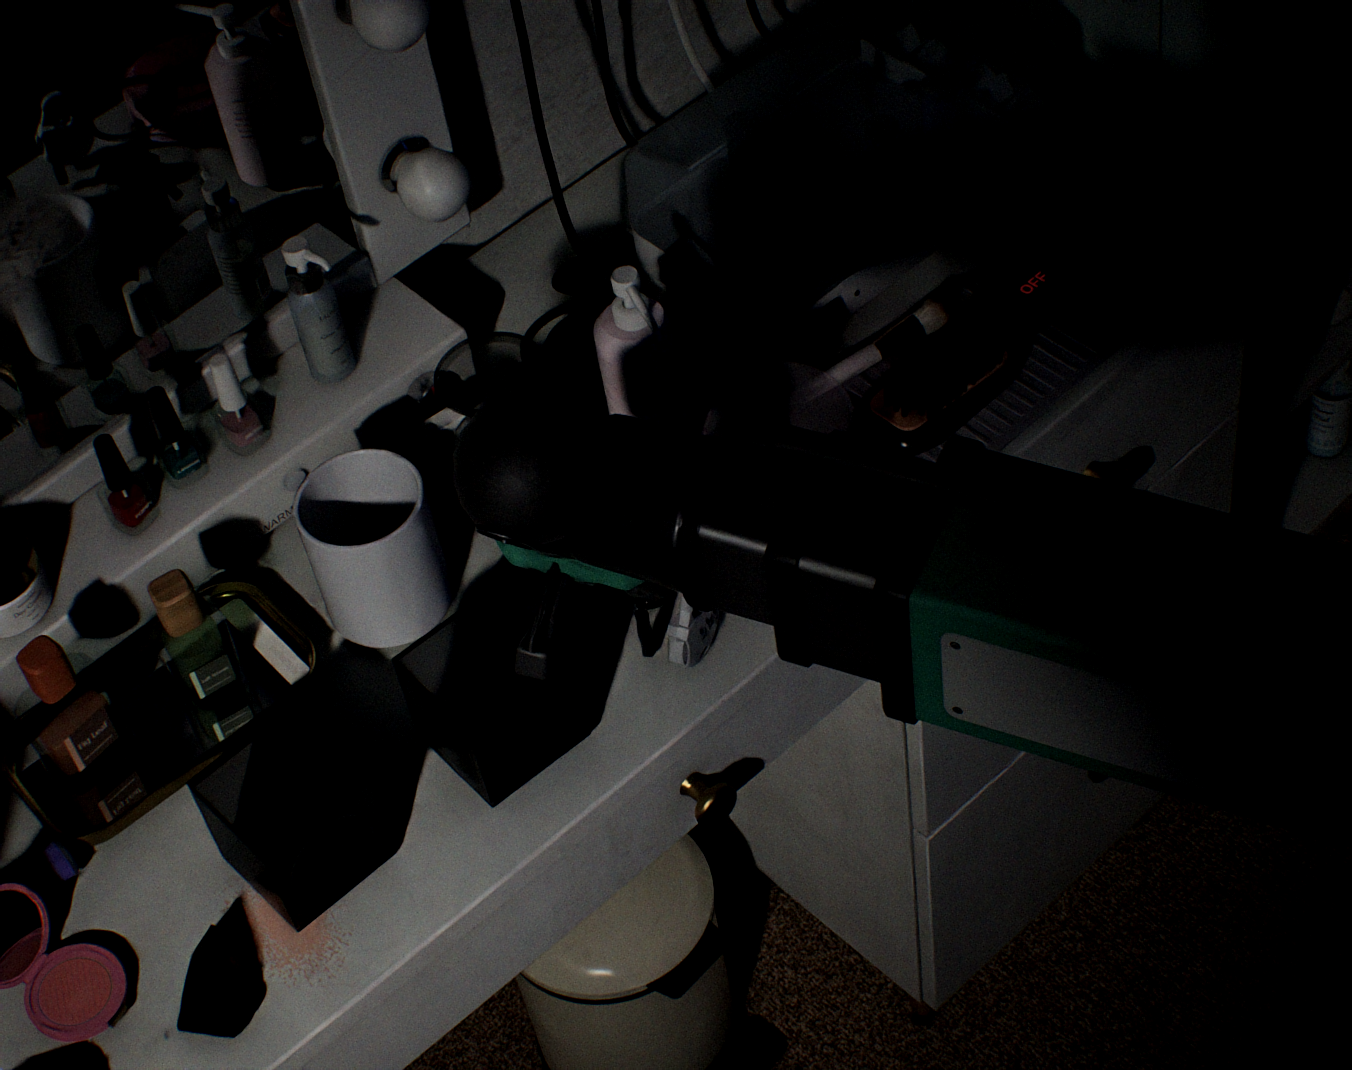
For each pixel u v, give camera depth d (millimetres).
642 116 1814
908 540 1009
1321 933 2118
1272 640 953
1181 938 2137
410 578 1453
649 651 1457
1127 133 1730
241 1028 1324
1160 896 2168
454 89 1658
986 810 1840
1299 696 934
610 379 1502
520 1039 2160
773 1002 2152
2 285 1407
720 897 2232
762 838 2060
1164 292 1605
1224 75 1673
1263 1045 2054
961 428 1548
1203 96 1675
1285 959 2106
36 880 1383
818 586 1030
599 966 1903
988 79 1703
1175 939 2137
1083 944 2147
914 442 1518
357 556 1422
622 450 1082
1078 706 995
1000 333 1564
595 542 1086
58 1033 1328
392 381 1573
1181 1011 2088
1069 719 1005
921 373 1531
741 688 1448
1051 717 1010
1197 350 1671
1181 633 962
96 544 1512
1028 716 1017
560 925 1476
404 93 1548
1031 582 989
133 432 1541
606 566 1099
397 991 1385
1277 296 2137
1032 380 1567
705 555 1064
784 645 1072
